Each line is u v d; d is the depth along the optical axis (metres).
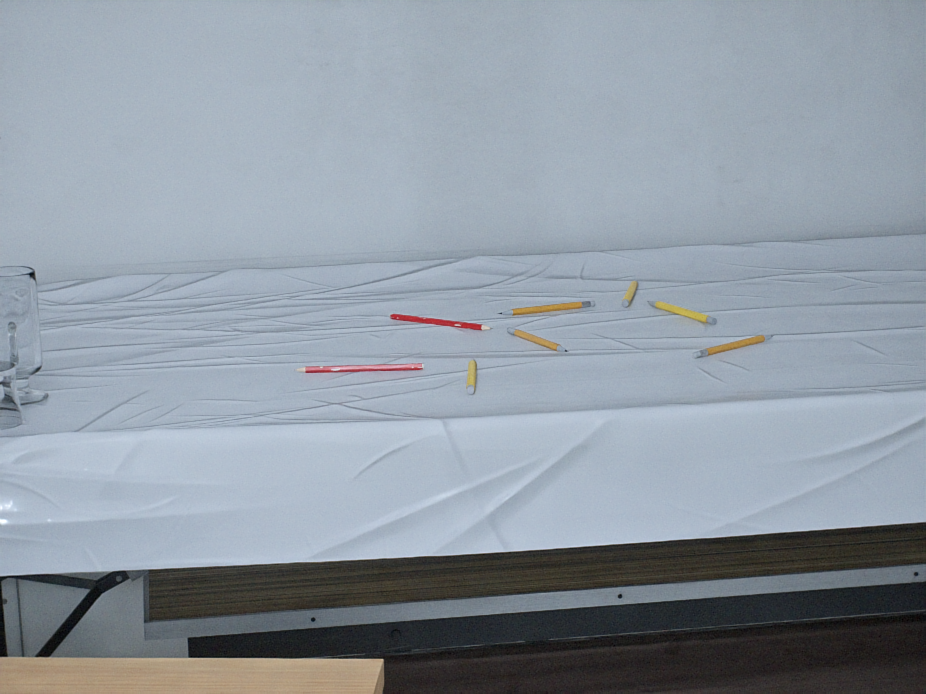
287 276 3.001
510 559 2.809
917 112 3.120
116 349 2.671
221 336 2.719
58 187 2.978
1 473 2.222
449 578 2.748
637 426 2.309
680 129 3.078
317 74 2.990
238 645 2.670
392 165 3.034
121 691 1.555
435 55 3.006
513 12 3.006
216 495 2.257
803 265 3.021
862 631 2.543
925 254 3.062
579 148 3.065
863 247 3.091
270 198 3.021
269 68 2.979
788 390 2.408
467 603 2.679
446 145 3.038
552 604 2.694
